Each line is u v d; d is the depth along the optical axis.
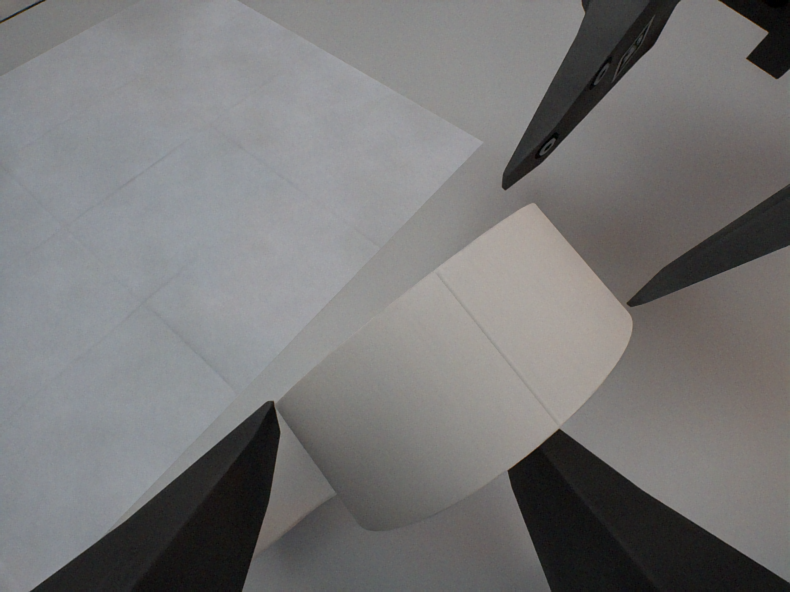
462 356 0.066
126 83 0.284
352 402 0.071
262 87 0.284
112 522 0.170
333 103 0.278
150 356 0.200
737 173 0.256
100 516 0.171
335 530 0.170
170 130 0.265
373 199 0.243
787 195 0.091
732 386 0.198
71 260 0.223
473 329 0.067
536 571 0.164
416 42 0.307
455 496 0.066
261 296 0.215
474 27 0.316
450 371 0.066
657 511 0.058
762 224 0.087
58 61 0.293
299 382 0.076
